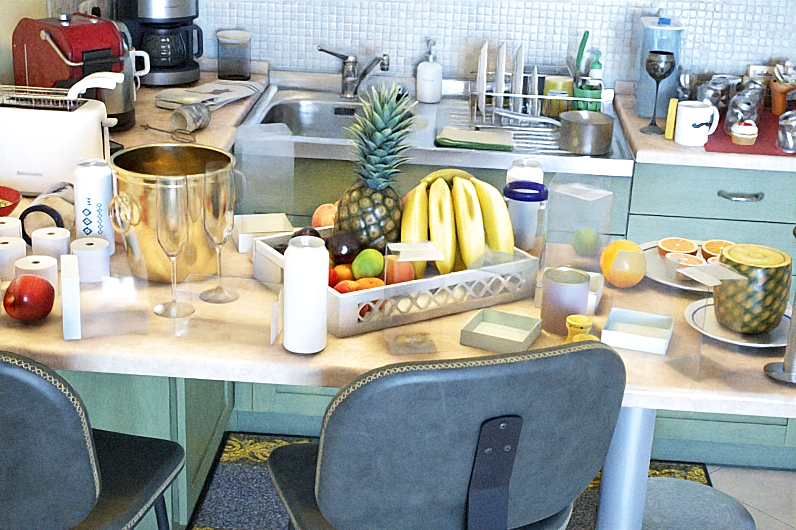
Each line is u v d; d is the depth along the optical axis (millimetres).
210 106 3341
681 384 1897
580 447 1834
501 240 2164
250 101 3463
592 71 3621
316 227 2371
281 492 1976
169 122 3189
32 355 1924
